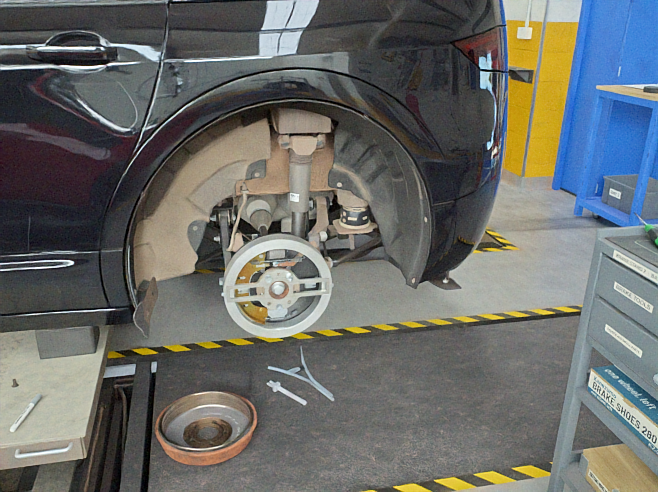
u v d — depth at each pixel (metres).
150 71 1.504
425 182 1.777
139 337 2.498
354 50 1.607
